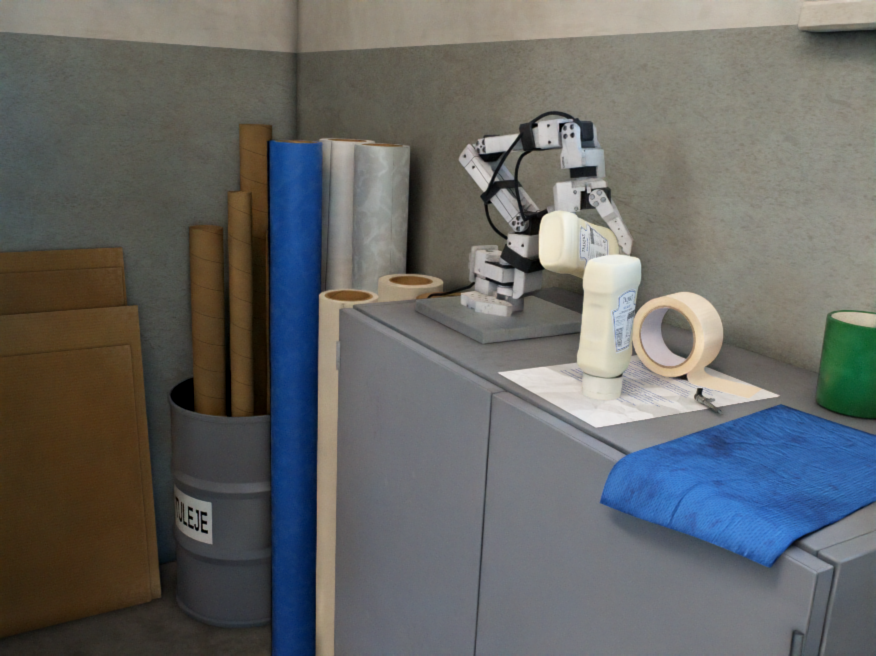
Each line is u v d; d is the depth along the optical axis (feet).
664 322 4.057
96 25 6.789
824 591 1.949
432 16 5.605
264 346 7.499
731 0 3.556
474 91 5.263
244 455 6.891
